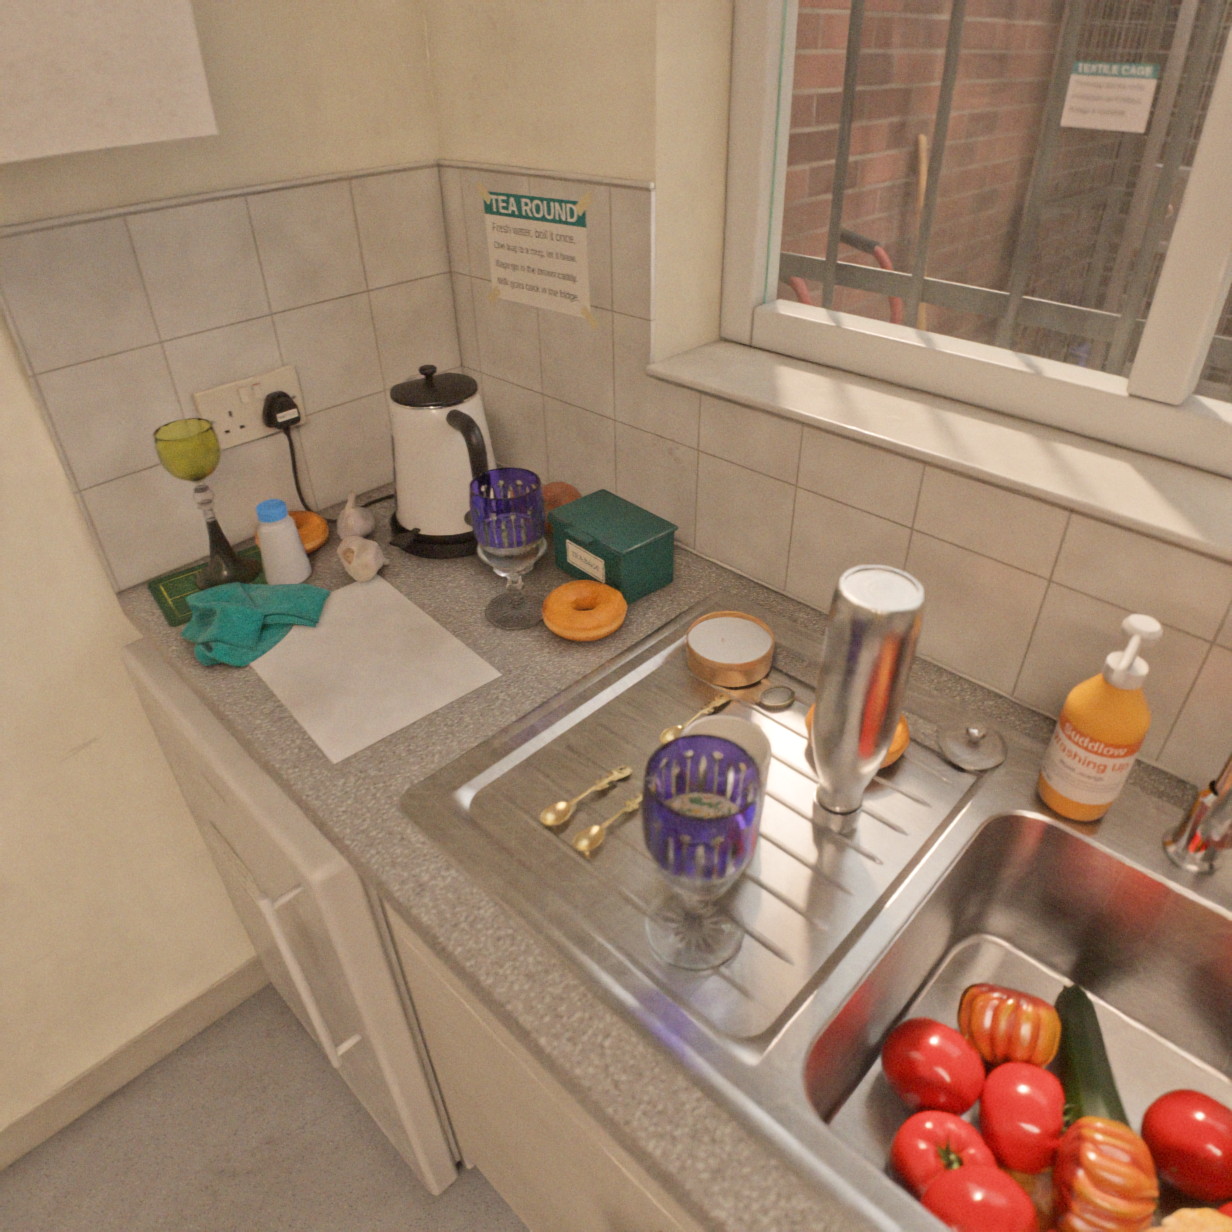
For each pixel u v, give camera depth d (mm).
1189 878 707
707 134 996
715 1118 562
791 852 750
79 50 627
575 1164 804
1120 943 758
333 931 861
